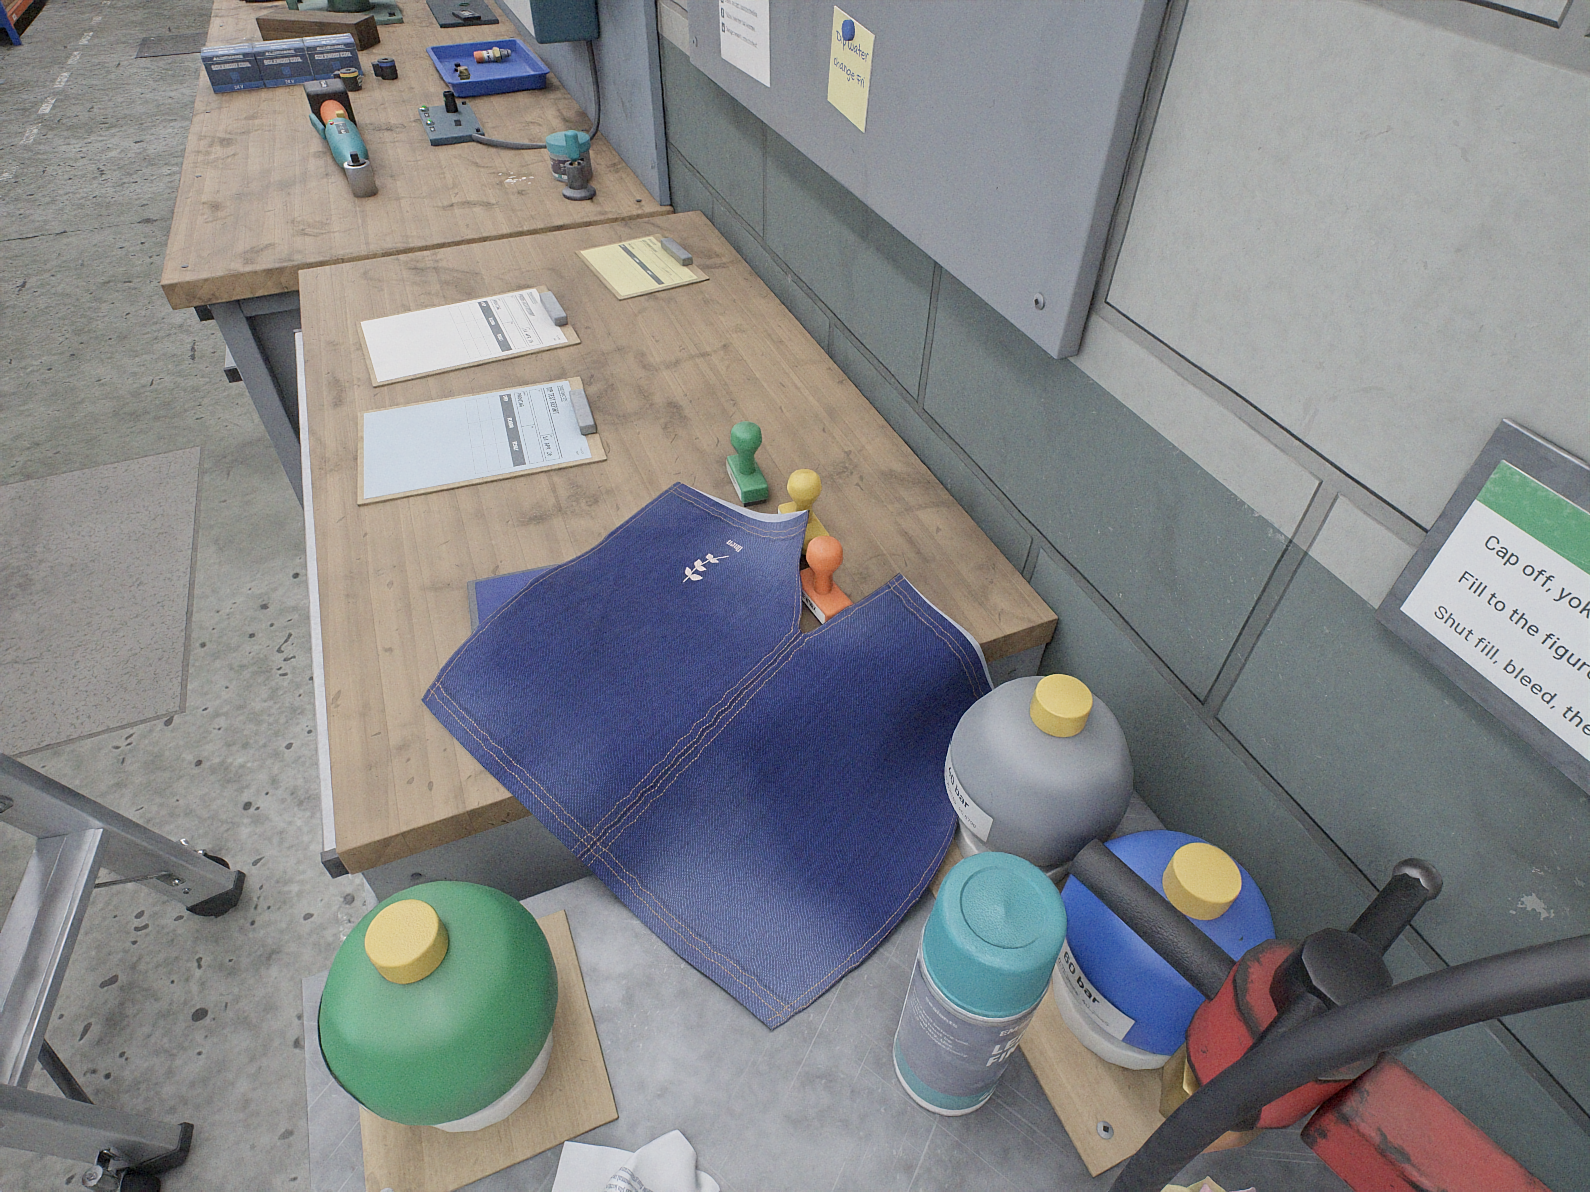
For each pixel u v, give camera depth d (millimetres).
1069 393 648
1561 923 413
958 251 692
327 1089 534
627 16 1349
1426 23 366
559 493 838
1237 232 479
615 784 618
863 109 765
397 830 582
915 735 701
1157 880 487
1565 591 368
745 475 827
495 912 479
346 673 677
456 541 787
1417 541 431
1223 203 482
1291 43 422
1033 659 769
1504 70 345
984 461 780
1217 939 467
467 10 2343
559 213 1436
